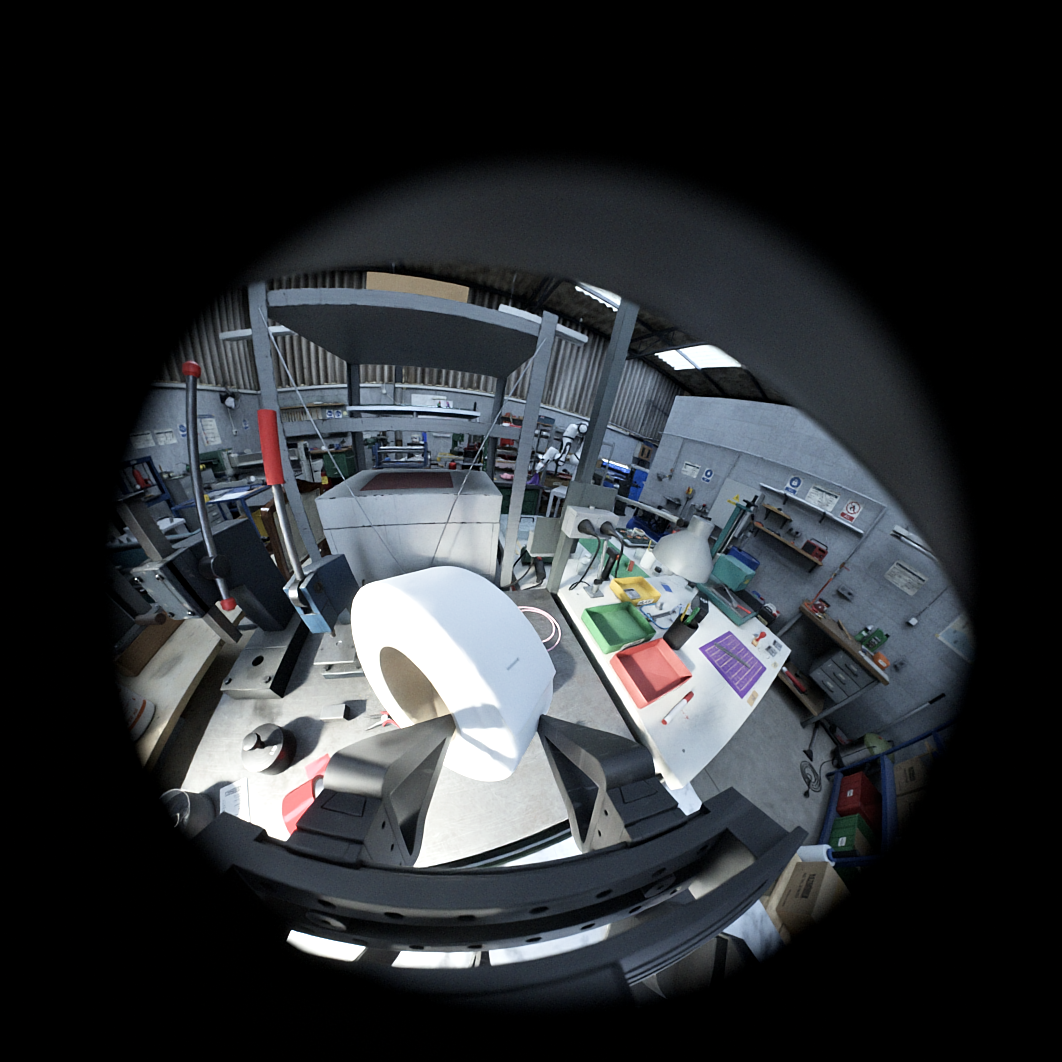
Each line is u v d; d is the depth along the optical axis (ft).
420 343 1.165
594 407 1.380
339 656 1.070
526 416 1.382
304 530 1.218
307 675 1.047
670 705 1.493
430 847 0.604
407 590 0.306
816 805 2.098
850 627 3.672
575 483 1.669
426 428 1.210
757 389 10.569
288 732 0.718
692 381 14.537
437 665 0.301
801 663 5.030
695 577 1.272
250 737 0.519
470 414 1.587
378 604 0.333
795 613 5.331
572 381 14.100
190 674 0.547
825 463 3.863
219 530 0.587
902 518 2.249
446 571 0.416
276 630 1.058
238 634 0.716
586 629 2.048
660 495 10.713
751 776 2.892
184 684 0.491
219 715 0.588
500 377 2.129
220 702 0.637
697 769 1.074
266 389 0.600
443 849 0.612
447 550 1.975
